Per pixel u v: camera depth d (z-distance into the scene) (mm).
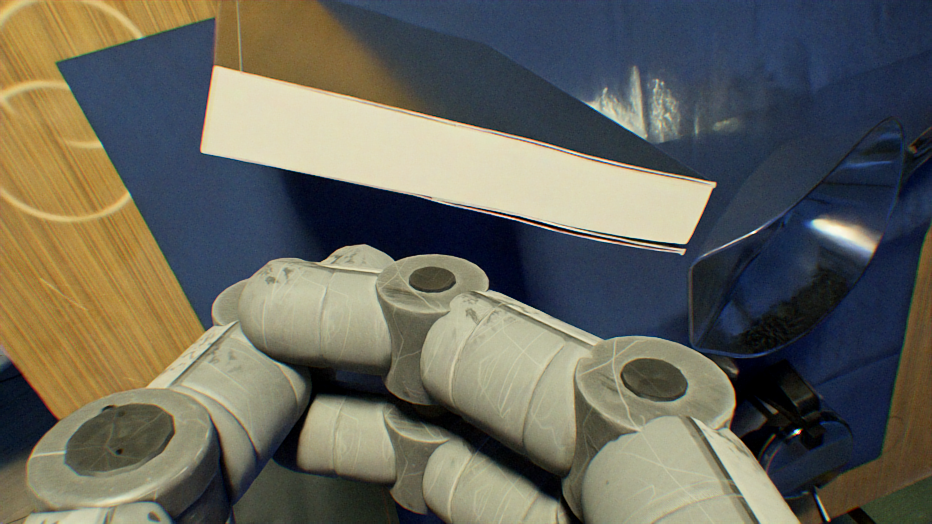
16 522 1320
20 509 1308
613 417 69
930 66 472
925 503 1268
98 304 381
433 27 359
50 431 80
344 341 92
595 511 67
